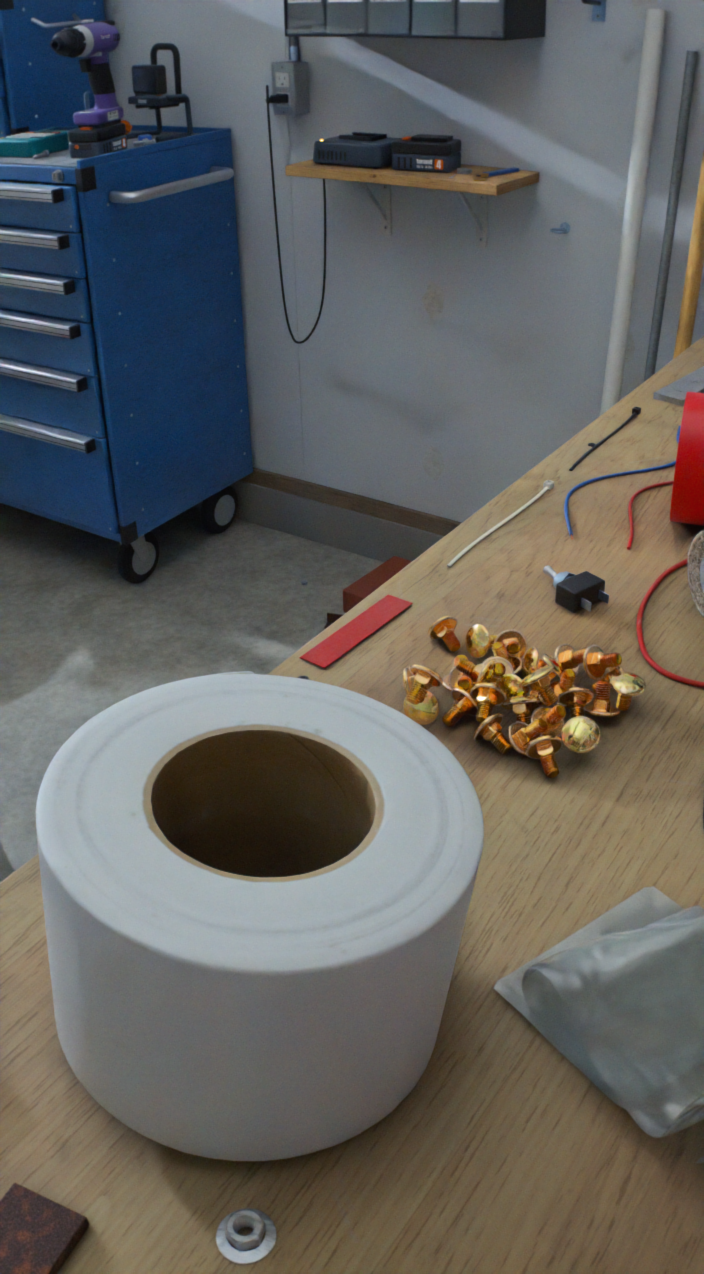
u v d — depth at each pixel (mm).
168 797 408
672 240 1877
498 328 2214
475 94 2006
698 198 1804
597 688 608
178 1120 369
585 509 832
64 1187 379
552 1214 368
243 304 2552
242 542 2754
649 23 1739
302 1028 341
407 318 2323
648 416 992
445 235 2182
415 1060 397
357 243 2305
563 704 617
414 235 2221
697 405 756
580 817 544
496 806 553
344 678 651
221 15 2222
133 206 2157
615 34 1812
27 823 1891
